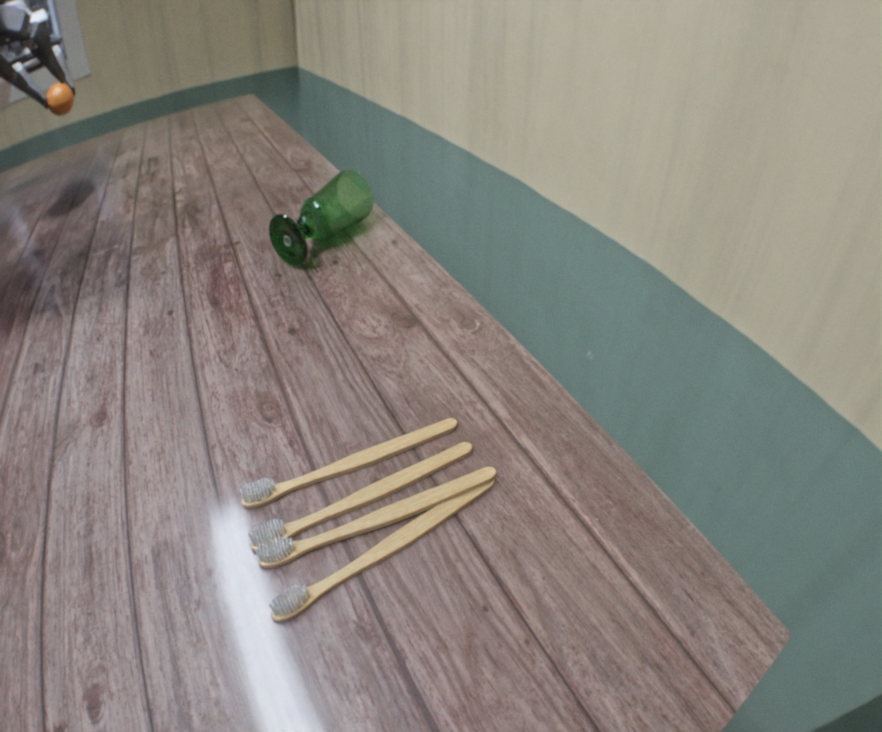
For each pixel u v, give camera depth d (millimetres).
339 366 452
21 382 432
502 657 261
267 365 453
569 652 260
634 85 535
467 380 438
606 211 656
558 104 672
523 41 690
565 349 848
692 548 306
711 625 263
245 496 327
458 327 496
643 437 715
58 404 409
